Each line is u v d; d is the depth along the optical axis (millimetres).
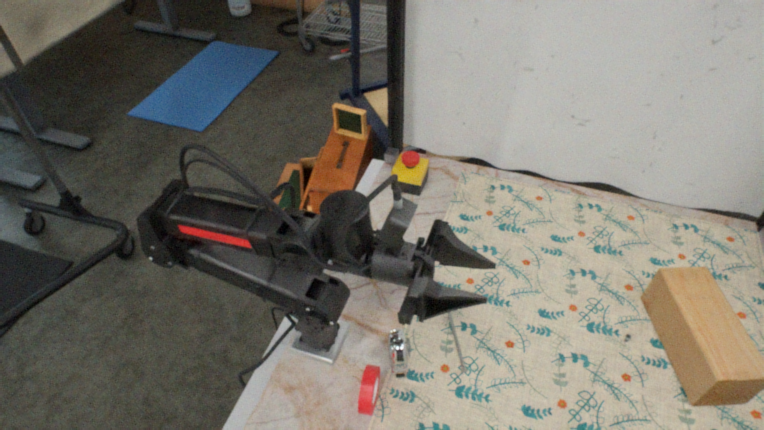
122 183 2544
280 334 924
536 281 990
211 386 1810
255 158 2659
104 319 2006
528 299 962
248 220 726
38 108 3001
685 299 849
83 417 1741
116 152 2711
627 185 1149
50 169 1986
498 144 1180
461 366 865
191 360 1880
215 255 802
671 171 1075
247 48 3429
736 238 1056
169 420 1730
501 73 1070
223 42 3490
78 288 2110
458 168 1220
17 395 1799
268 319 1994
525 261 1024
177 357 1889
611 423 802
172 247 793
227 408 1755
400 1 979
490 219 1104
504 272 1006
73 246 2267
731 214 2334
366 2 3894
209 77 3189
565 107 1064
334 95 3044
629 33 923
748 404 819
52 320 2007
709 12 865
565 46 981
